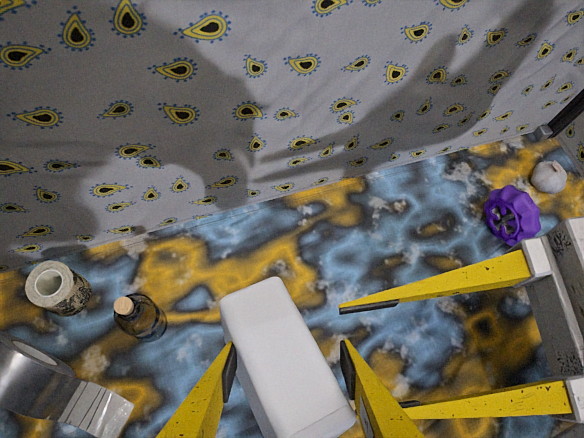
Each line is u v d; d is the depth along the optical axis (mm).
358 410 147
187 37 238
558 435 406
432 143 510
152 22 220
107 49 224
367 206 506
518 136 593
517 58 389
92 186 339
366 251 479
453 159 556
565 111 553
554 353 207
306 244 474
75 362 388
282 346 170
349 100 360
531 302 226
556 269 194
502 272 197
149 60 243
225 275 446
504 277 195
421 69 353
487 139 563
